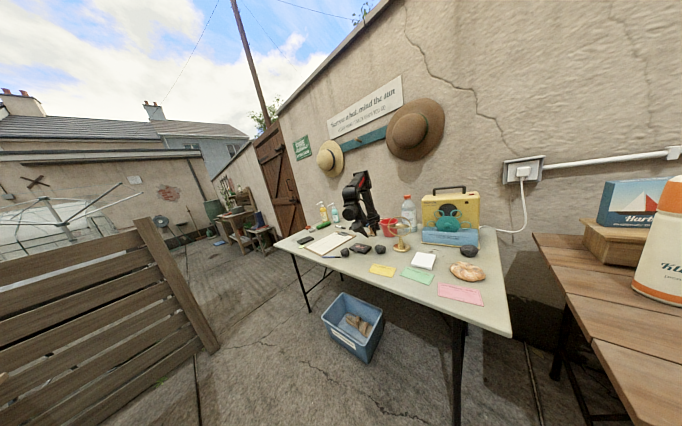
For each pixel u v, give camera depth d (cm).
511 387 73.5
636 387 24.4
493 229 77.2
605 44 49.4
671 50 43.9
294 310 147.0
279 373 99.3
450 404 72.5
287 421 78.3
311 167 166.0
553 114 59.6
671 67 44.6
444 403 73.1
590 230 51.6
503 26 60.7
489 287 46.7
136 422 90.7
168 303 108.3
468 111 74.5
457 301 44.5
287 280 196.9
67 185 373.1
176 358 111.9
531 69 59.6
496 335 94.5
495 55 64.2
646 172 51.5
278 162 207.0
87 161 385.3
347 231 117.7
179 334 112.7
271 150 209.0
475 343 92.8
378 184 119.2
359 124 113.0
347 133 123.0
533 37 57.3
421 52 78.9
